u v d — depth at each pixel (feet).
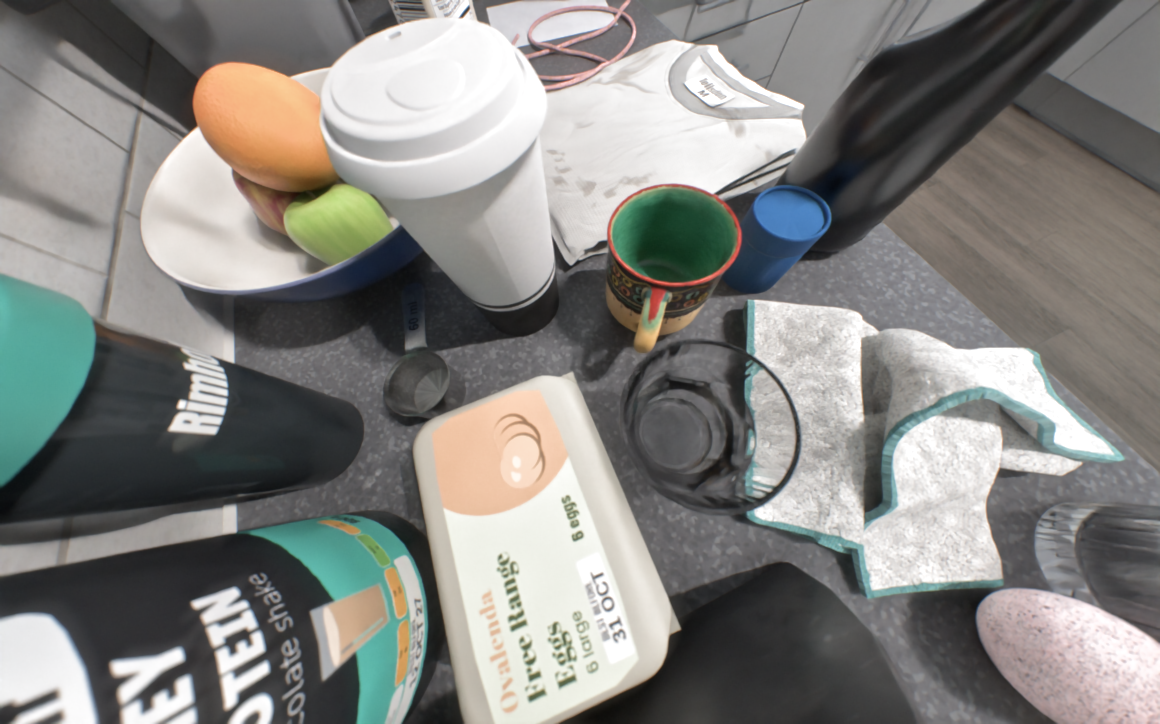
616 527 0.447
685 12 2.125
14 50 0.719
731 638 0.484
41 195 0.657
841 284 0.841
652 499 0.686
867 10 2.670
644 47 1.302
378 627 0.450
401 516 0.710
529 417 0.509
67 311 0.346
